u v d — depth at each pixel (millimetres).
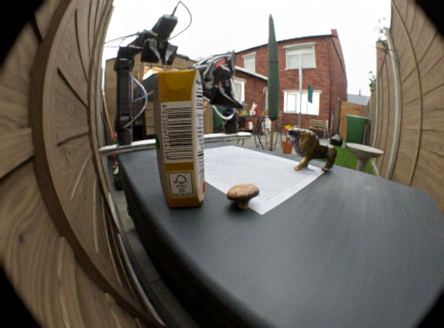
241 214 209
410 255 72
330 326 52
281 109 7458
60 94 119
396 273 65
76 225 103
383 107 1470
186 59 344
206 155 521
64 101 143
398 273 63
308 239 153
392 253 92
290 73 6520
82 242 101
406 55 345
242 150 601
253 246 151
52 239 59
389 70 882
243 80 5584
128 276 345
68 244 82
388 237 118
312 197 247
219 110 4379
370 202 208
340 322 51
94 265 104
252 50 7575
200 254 139
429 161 289
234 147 657
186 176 198
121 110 526
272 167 404
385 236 122
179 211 211
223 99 444
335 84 5399
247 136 911
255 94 6295
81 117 312
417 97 371
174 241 155
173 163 189
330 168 401
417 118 420
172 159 187
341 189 269
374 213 176
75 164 211
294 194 261
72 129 195
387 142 1226
